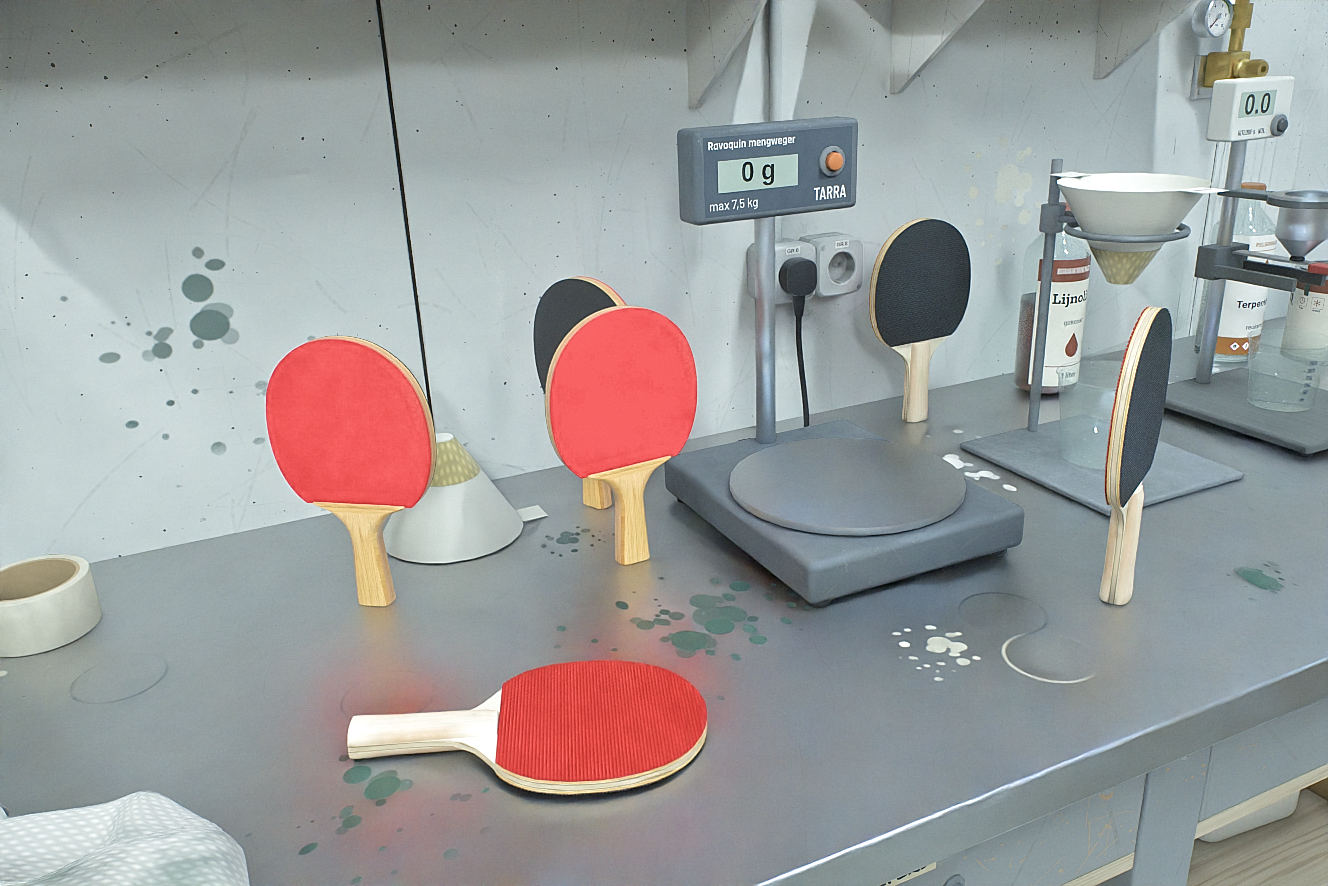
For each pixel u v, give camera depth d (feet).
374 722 2.470
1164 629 2.860
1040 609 2.985
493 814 2.278
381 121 3.510
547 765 2.340
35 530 3.450
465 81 3.585
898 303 4.228
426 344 3.815
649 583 3.222
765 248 3.576
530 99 3.698
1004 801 2.302
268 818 2.296
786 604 3.069
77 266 3.264
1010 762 2.369
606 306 3.433
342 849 2.197
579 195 3.885
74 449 3.424
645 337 3.134
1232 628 2.851
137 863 1.965
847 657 2.795
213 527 3.694
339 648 2.942
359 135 3.494
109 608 3.214
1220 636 2.816
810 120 3.456
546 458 4.167
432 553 3.404
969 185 4.634
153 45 3.167
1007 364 5.067
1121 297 5.254
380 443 2.962
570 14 3.665
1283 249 5.667
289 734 2.578
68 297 3.280
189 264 3.397
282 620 3.102
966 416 4.495
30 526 3.440
